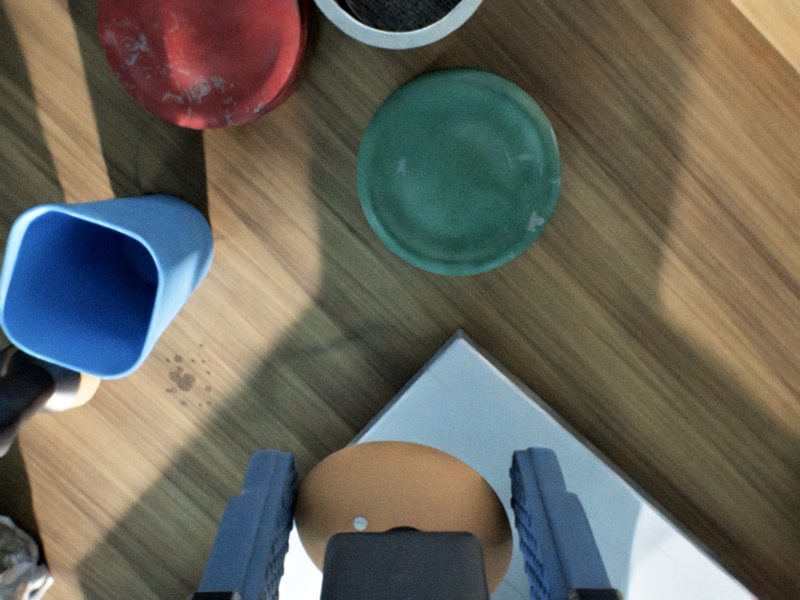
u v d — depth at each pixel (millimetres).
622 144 382
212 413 440
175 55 350
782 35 341
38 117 406
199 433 444
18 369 394
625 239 393
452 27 318
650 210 389
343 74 386
